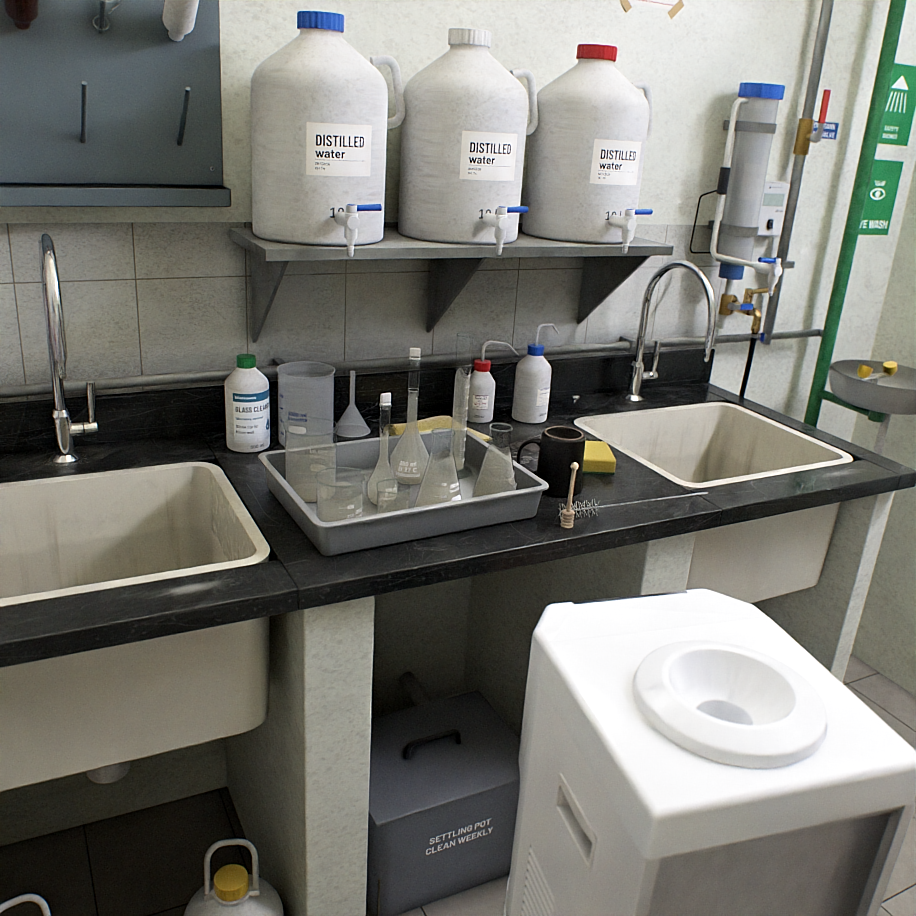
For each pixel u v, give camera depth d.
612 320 2.073
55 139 1.403
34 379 1.532
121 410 1.601
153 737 1.264
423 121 1.510
